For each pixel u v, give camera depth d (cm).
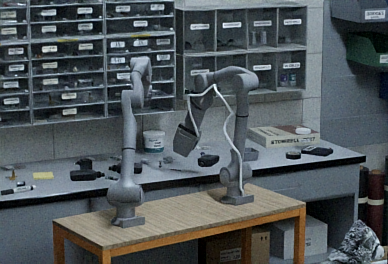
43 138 417.7
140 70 370.1
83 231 343.2
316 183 421.6
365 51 459.0
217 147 442.0
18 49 389.2
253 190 393.4
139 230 344.5
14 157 413.9
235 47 443.5
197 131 387.6
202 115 387.2
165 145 443.6
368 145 492.9
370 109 487.6
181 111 443.3
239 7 429.4
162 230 344.6
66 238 349.2
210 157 411.3
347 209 440.6
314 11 462.1
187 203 376.0
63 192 371.9
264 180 409.8
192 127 388.7
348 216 440.5
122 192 347.4
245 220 361.7
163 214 362.5
